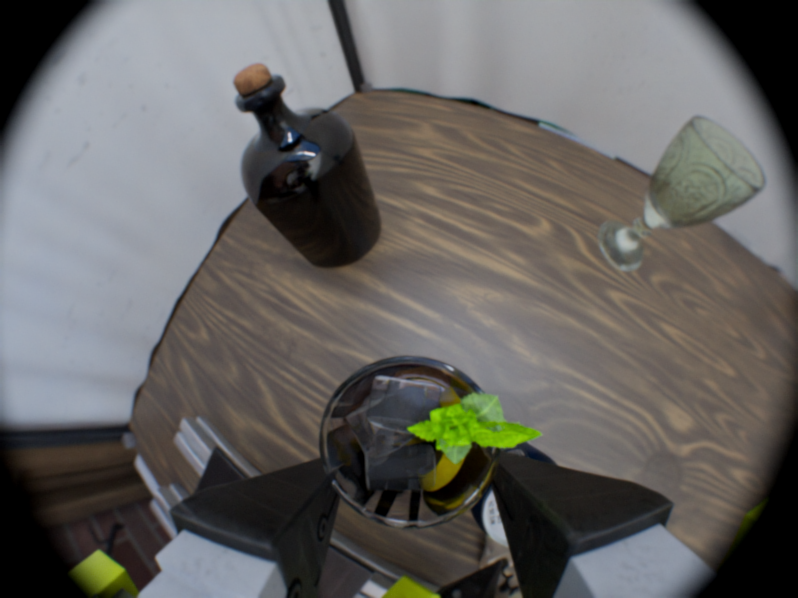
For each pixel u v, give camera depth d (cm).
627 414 18.7
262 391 25.7
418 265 27.6
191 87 19.9
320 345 26.5
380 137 35.8
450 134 34.0
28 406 12.1
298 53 28.6
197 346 29.0
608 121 24.9
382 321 26.3
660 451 16.4
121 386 25.8
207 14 15.0
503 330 24.1
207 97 22.3
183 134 22.0
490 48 26.1
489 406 5.9
